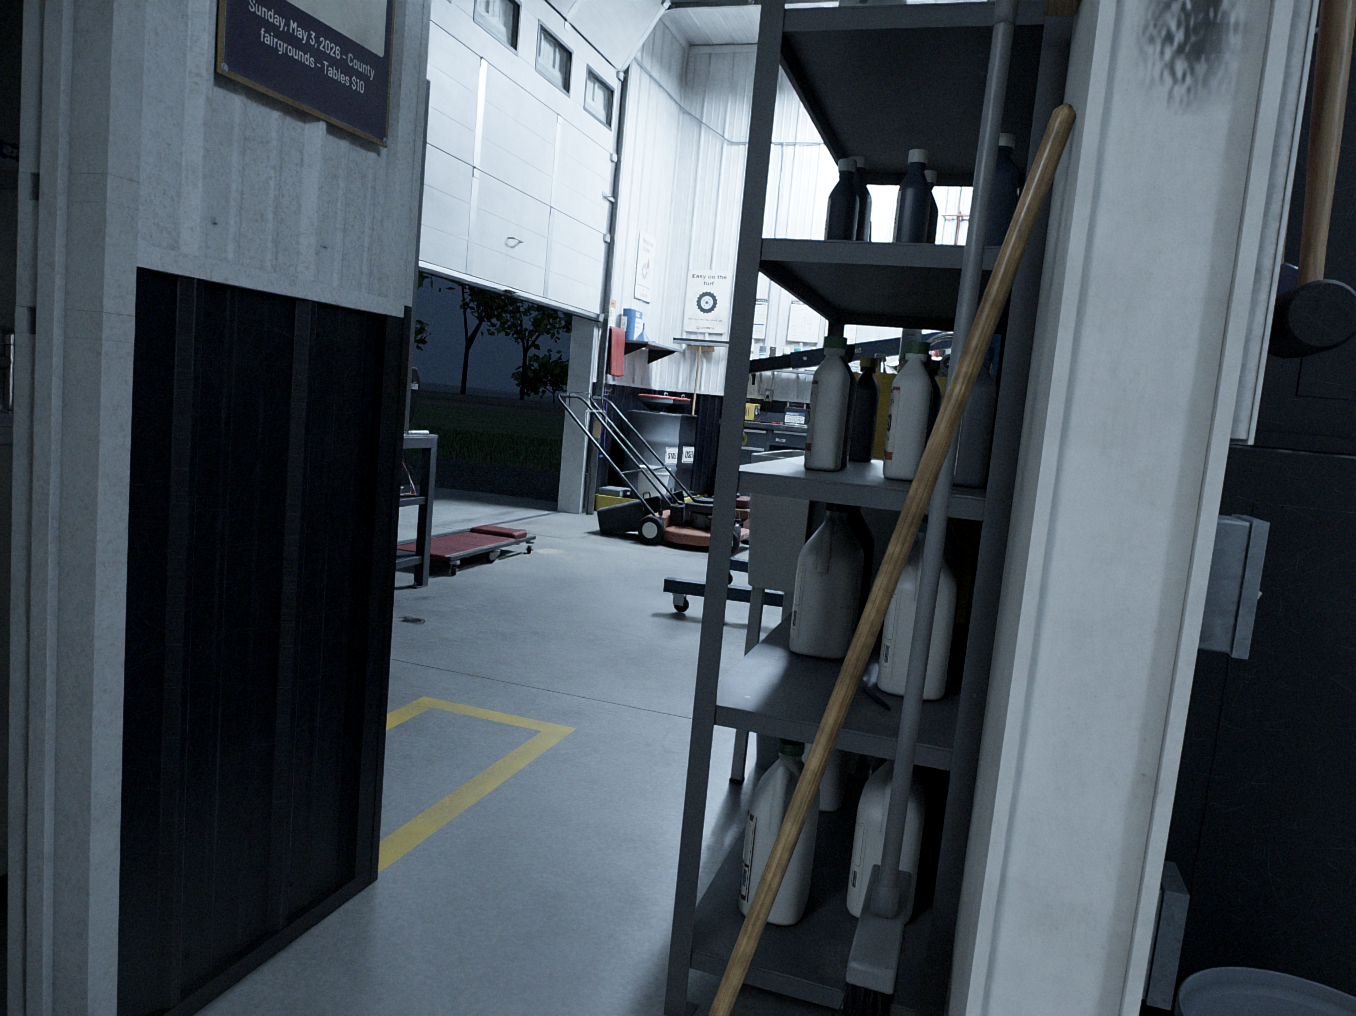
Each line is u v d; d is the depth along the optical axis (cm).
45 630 115.9
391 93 161.8
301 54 137.4
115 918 123.2
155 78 115.0
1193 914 107.2
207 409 132.0
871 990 110.3
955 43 139.4
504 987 153.9
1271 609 102.5
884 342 441.2
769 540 239.2
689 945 148.4
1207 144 76.0
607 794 232.9
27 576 118.1
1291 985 100.6
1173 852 107.5
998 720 95.2
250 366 138.8
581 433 763.9
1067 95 113.6
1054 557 82.0
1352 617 100.2
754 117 135.8
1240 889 105.5
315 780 164.8
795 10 133.3
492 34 549.9
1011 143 150.3
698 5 716.1
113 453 114.8
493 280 586.2
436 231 521.0
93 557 114.4
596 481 801.1
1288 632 102.2
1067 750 82.8
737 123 879.4
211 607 137.2
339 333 156.9
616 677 331.1
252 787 149.7
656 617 428.4
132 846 125.7
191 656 134.6
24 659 119.4
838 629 176.3
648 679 332.2
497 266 588.7
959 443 148.9
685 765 256.3
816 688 157.9
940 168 208.1
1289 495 101.3
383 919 170.1
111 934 122.9
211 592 136.8
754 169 136.3
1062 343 79.3
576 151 674.7
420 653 338.1
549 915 176.5
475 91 540.6
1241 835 105.1
